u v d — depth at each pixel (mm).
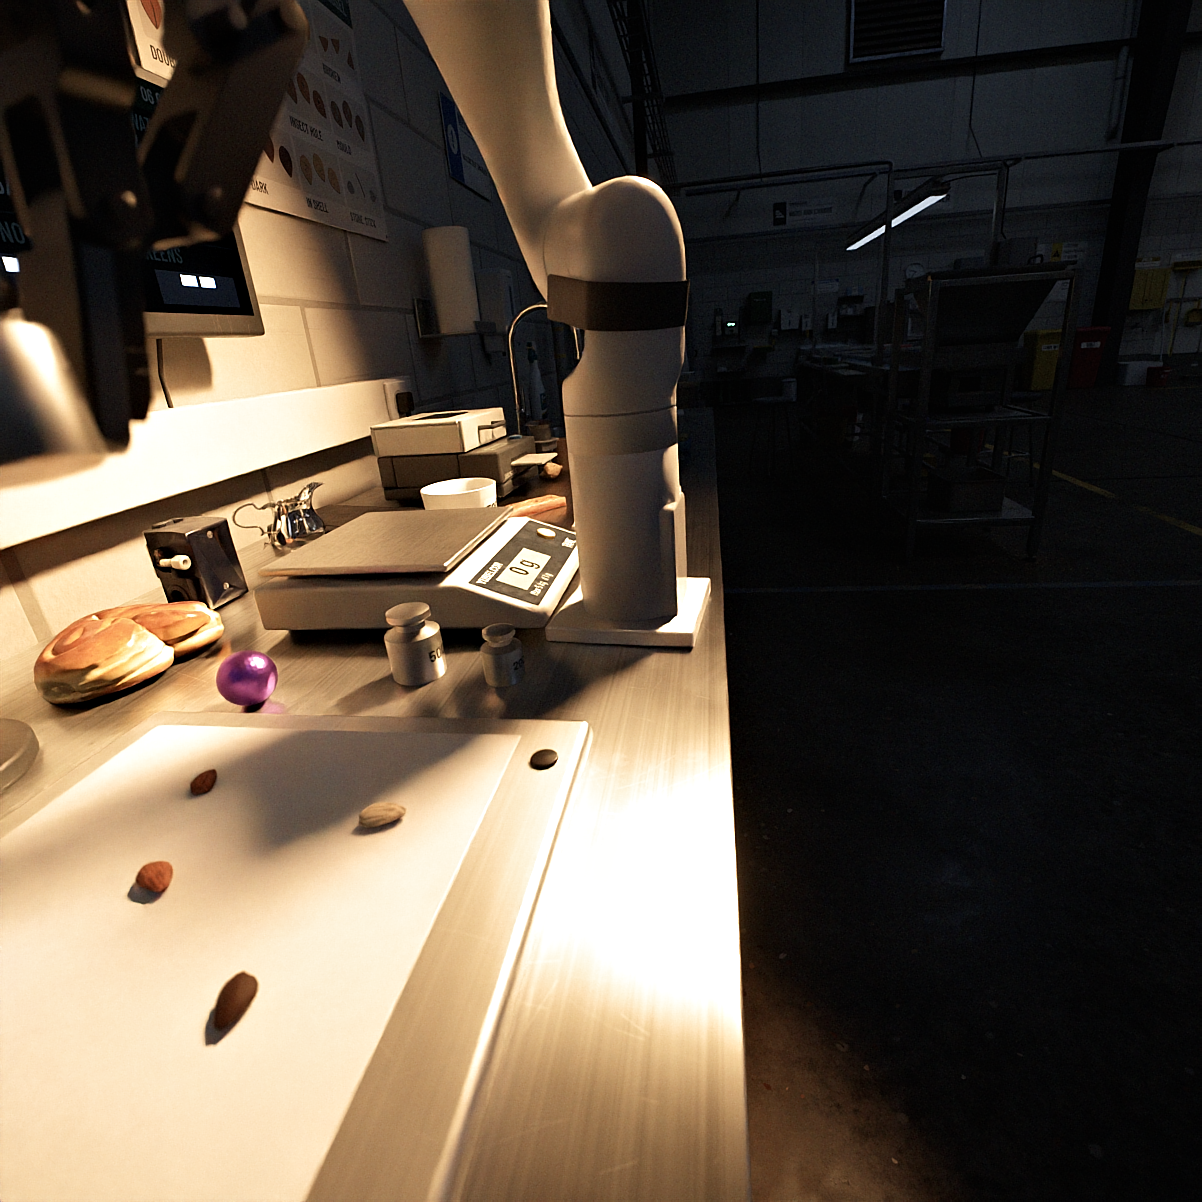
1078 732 1804
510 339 1723
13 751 415
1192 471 4427
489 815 316
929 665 2227
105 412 116
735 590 3025
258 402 905
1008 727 1855
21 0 96
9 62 104
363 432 1183
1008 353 2896
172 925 264
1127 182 8785
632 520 506
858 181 9402
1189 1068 977
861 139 9196
